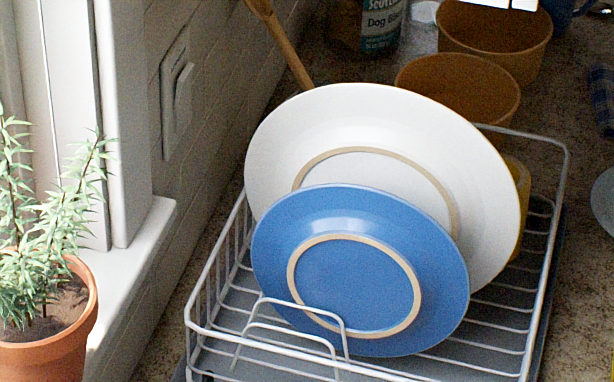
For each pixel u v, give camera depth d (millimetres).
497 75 1540
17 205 1104
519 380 1202
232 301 1331
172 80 1169
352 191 1120
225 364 1264
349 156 1165
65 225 965
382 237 1122
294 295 1194
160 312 1311
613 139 1517
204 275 1212
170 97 1173
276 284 1215
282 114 1187
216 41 1311
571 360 1254
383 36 1641
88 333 956
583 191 1450
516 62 1573
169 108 1177
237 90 1432
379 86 1129
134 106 1074
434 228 1110
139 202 1141
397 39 1668
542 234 1359
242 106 1472
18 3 993
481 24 1699
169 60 1148
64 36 996
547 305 1297
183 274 1370
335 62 1664
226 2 1314
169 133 1193
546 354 1262
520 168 1299
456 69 1571
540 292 1177
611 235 1373
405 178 1155
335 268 1160
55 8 982
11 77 1020
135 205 1131
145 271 1134
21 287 890
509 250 1179
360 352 1229
